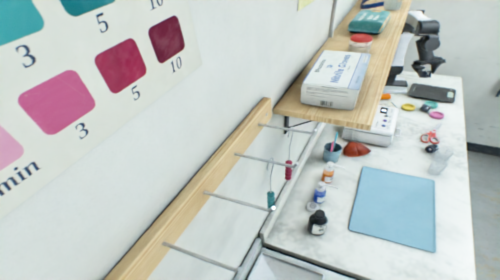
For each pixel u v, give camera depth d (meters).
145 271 0.373
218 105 0.459
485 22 1.783
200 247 0.565
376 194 1.122
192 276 0.572
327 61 0.742
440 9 1.824
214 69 0.417
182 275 0.529
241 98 0.529
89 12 0.225
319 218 0.936
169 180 0.398
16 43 0.188
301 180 1.208
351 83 0.648
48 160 0.231
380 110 1.390
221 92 0.455
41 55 0.203
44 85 0.211
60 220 0.260
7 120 0.196
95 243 0.308
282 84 0.722
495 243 1.811
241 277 0.846
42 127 0.219
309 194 1.148
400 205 1.076
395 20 1.122
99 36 0.238
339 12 1.083
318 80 0.669
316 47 0.924
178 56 0.334
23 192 0.220
